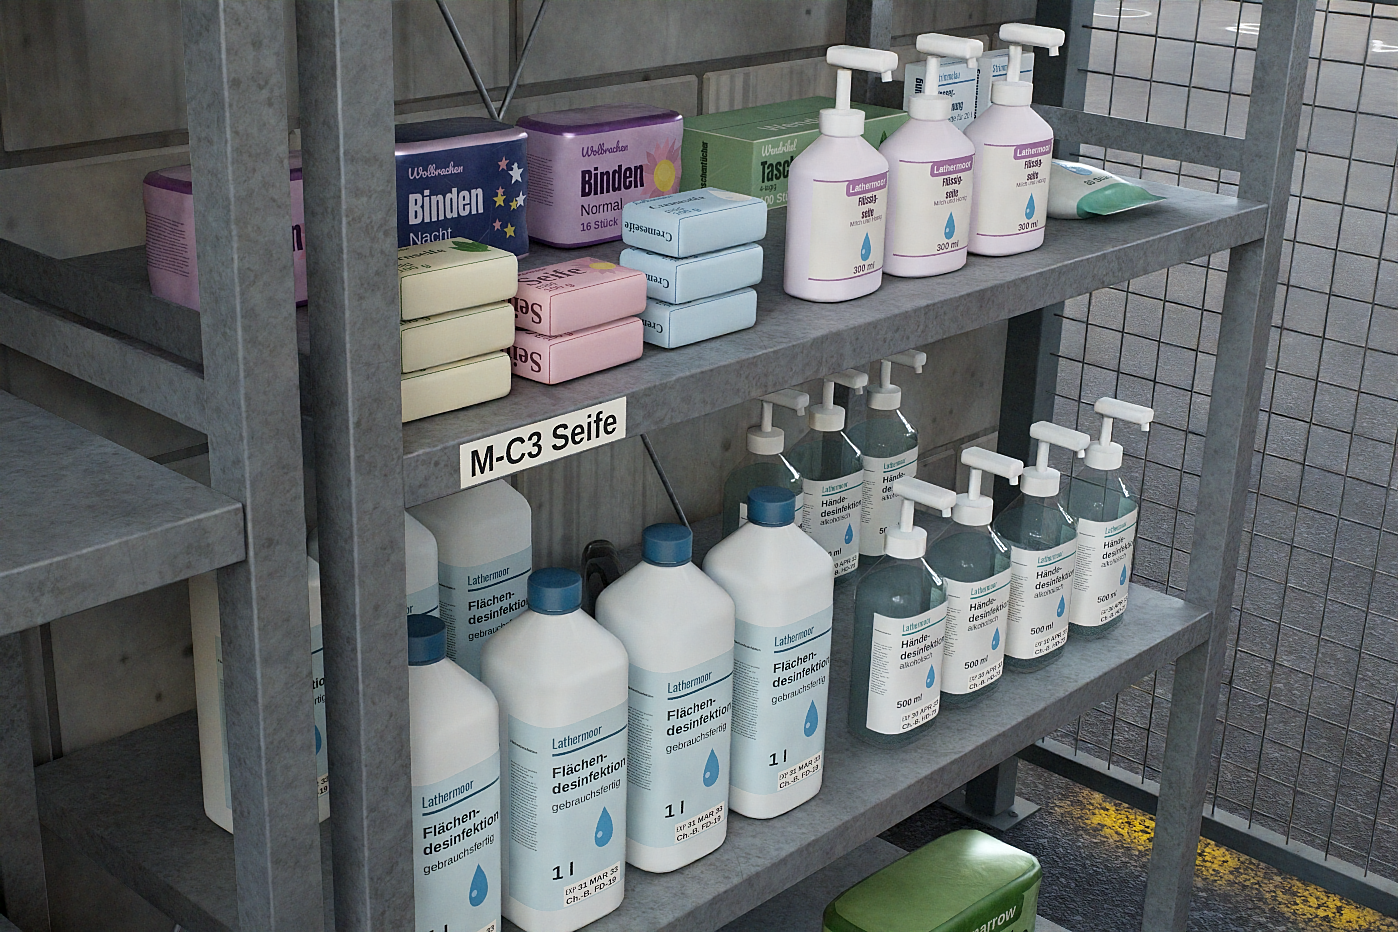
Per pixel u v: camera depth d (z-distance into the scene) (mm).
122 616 1583
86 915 1636
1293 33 1665
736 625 1419
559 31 1764
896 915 1723
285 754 1035
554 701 1245
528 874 1295
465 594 1498
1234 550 1853
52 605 906
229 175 914
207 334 961
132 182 1483
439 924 1217
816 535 1830
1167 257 1607
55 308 1288
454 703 1187
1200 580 1861
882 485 1886
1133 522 1771
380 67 961
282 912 1064
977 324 1423
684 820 1381
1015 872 1796
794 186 1339
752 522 1418
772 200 1629
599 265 1204
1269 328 1780
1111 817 2611
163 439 1566
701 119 1675
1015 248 1501
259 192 928
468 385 1111
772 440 1748
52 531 930
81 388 1498
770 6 1966
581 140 1450
